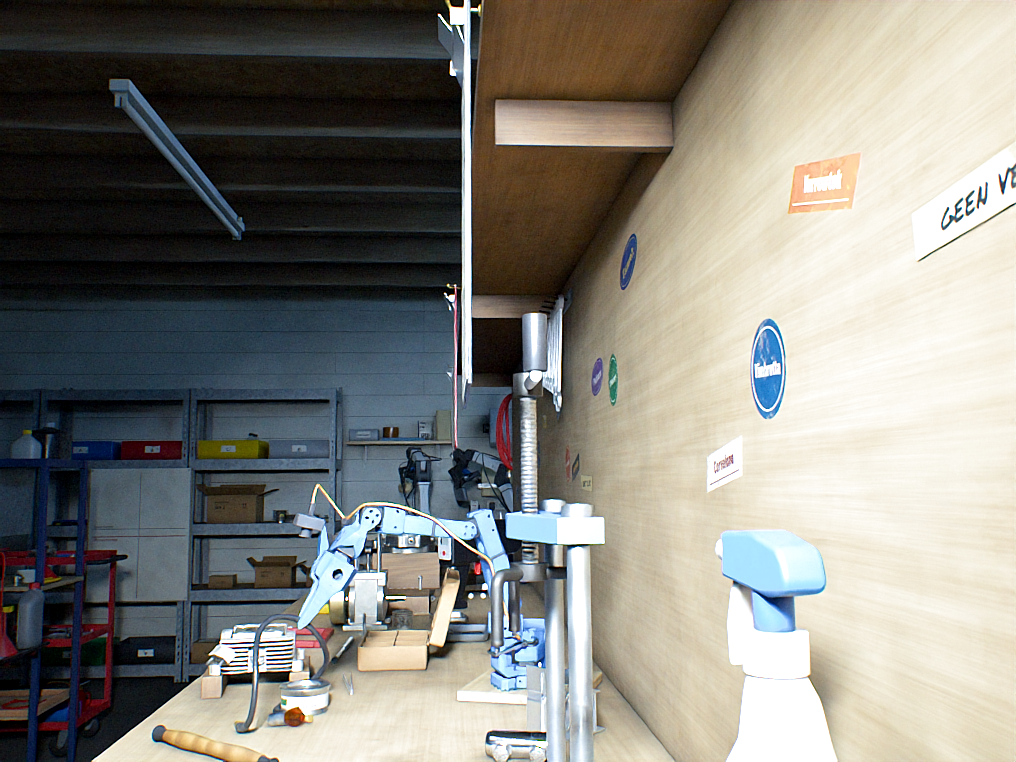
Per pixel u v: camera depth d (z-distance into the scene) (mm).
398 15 2637
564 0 763
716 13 787
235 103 3201
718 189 805
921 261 460
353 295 6218
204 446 5700
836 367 561
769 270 678
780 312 656
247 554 5978
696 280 877
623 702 1224
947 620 437
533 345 723
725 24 784
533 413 789
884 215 499
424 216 4447
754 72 710
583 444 1612
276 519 5684
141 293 6128
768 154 680
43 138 3574
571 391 1767
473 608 2148
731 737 772
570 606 690
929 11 452
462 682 1355
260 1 2574
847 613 547
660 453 1027
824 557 580
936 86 446
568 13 784
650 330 1077
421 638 1554
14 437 5969
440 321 6235
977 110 412
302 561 5995
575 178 1212
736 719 758
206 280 5564
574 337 1724
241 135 3195
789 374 639
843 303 551
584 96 954
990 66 402
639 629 1142
